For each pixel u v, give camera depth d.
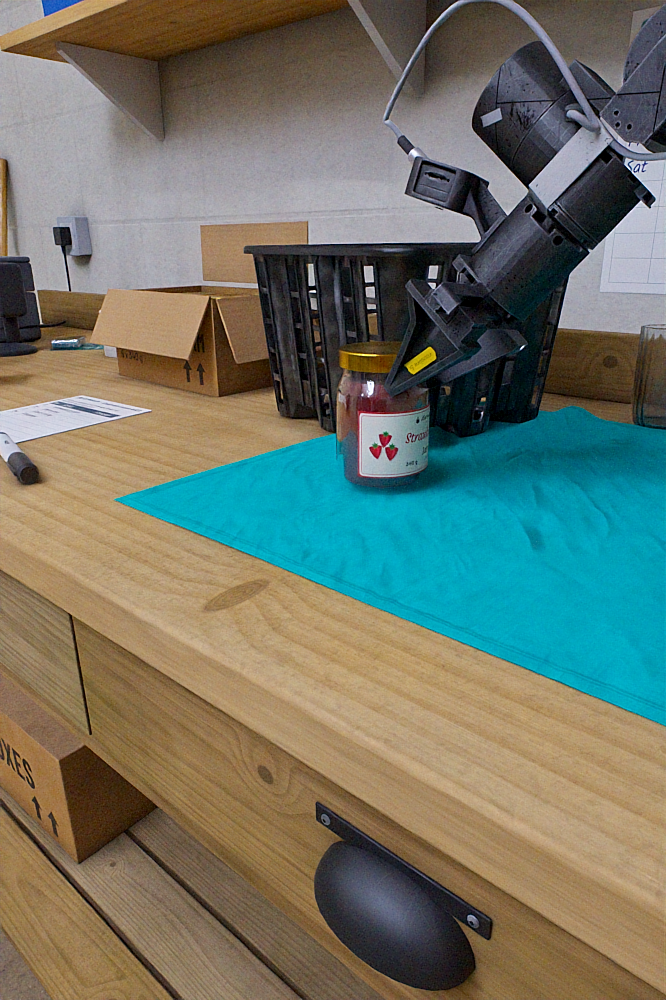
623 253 0.858
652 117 0.378
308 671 0.327
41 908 1.006
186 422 0.778
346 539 0.468
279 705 0.315
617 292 0.876
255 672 0.327
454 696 0.308
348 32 1.026
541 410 0.813
